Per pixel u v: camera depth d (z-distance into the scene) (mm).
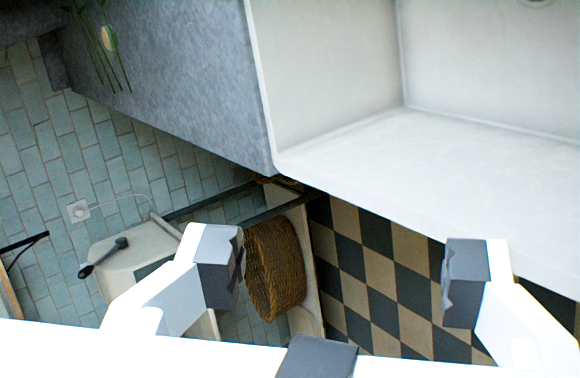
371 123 1127
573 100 842
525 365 120
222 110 1167
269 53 1003
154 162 2555
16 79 2198
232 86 1091
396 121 1108
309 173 997
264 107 1047
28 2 1873
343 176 940
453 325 152
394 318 2582
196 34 1140
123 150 2476
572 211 704
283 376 114
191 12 1123
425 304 2346
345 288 2866
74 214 2456
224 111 1161
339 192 938
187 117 1343
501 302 135
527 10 851
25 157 2304
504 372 112
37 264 2462
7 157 2272
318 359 118
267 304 2834
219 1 1012
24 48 2174
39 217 2404
